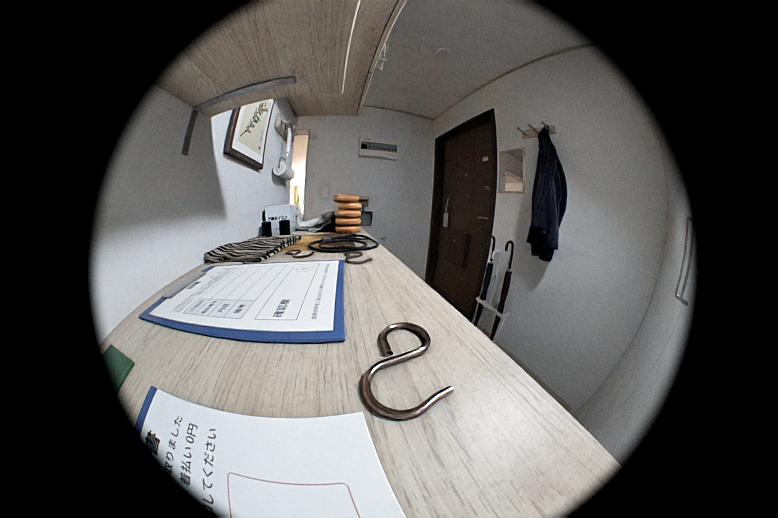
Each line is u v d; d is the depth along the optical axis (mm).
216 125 136
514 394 54
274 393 51
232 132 186
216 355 56
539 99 481
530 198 858
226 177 236
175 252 119
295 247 311
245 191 338
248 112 207
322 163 1643
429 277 2416
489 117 1023
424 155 1940
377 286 168
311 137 1461
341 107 573
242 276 154
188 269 152
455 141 1621
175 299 78
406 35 417
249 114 215
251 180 359
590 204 460
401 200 2066
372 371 69
